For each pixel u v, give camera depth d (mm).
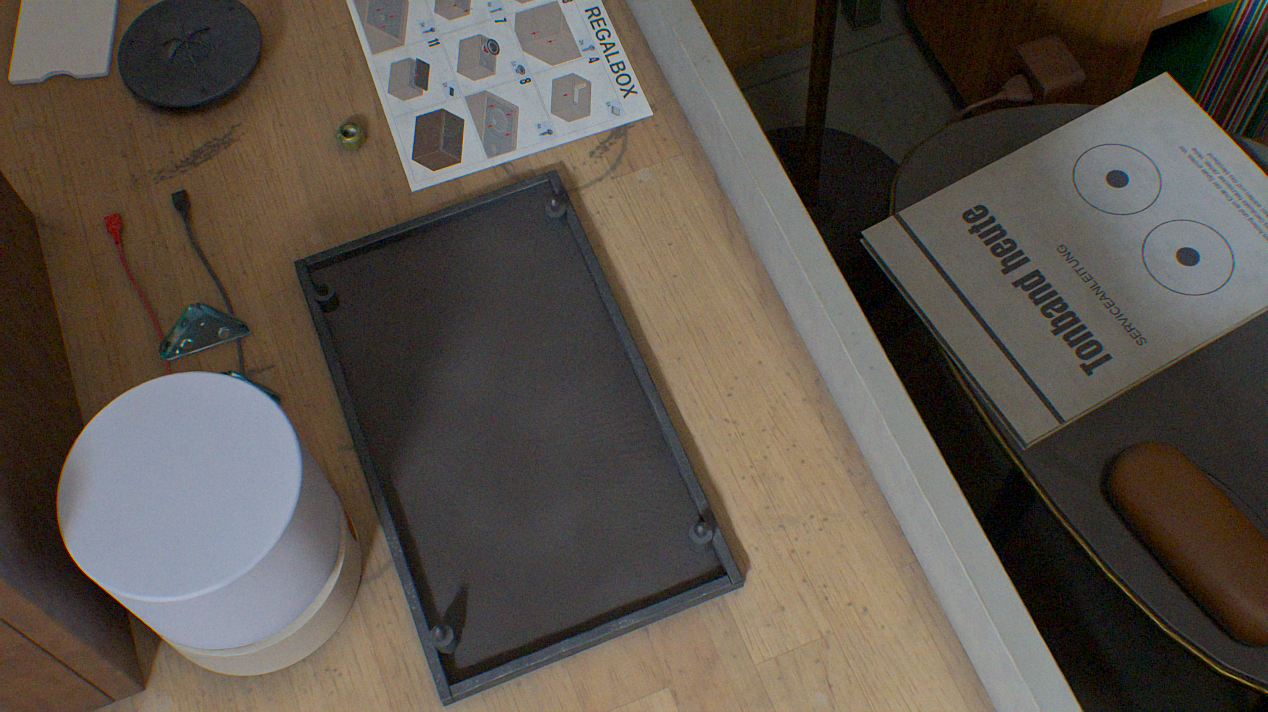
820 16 1421
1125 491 991
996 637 637
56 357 769
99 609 676
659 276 800
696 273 800
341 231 825
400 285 804
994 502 1188
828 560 718
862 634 699
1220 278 1088
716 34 1802
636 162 837
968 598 656
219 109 871
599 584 717
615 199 826
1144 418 1050
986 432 1618
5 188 795
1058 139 1155
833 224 1728
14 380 676
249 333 794
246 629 645
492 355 781
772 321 783
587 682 695
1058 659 1494
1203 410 1051
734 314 786
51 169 856
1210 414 1049
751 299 790
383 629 712
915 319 1690
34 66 889
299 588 649
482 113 859
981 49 1675
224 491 614
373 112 864
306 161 849
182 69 859
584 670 698
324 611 687
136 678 694
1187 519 972
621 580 717
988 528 1213
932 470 673
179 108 873
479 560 726
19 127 872
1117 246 1106
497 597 716
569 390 768
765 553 721
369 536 736
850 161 1779
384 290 803
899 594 708
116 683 683
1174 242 1105
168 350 789
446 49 883
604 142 845
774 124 1833
